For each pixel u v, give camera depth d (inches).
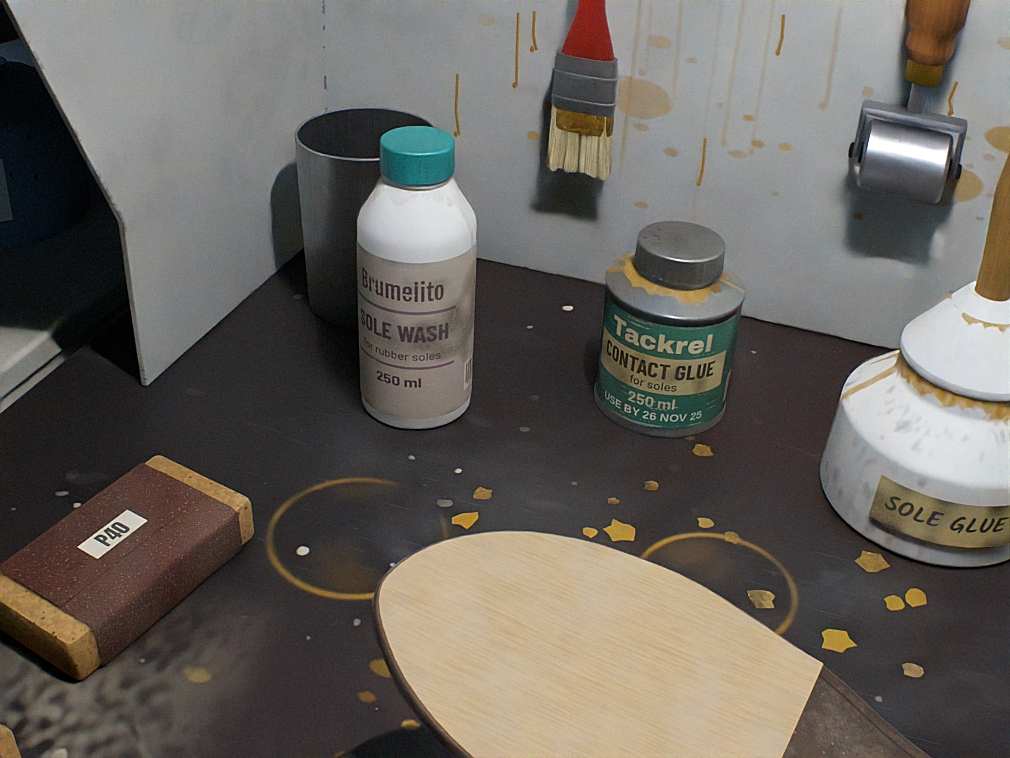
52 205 29.71
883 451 20.44
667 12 24.94
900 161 23.12
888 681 18.37
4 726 15.64
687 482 22.62
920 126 24.16
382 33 27.66
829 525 21.67
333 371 25.36
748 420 24.46
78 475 21.94
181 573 18.93
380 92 28.51
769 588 20.18
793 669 13.27
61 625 17.34
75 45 19.67
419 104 28.29
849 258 26.30
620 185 27.48
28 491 21.45
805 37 24.12
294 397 24.47
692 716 12.60
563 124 25.96
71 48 19.59
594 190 27.79
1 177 28.36
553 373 25.66
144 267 23.40
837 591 20.15
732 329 23.01
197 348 25.90
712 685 12.99
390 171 21.16
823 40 24.01
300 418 23.86
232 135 25.41
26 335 26.04
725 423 24.33
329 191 24.89
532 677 12.90
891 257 25.91
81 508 19.62
